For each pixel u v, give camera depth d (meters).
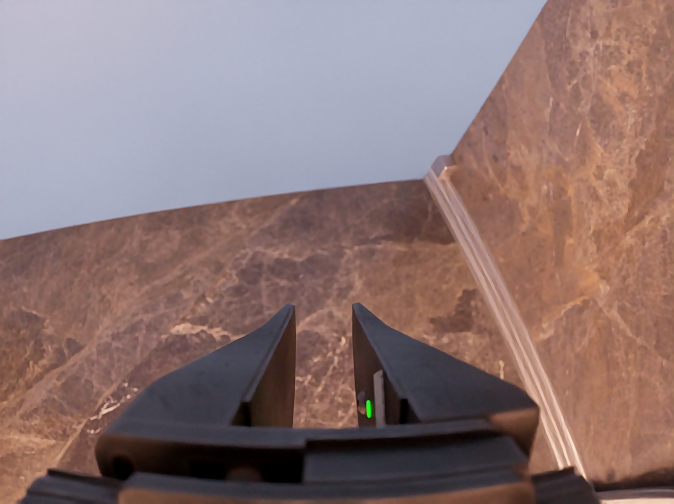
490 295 0.631
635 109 0.377
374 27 0.427
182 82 0.410
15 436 0.378
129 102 0.404
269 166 0.578
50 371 0.428
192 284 0.535
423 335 0.581
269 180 0.604
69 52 0.322
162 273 0.532
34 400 0.405
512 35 0.488
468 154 0.658
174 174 0.525
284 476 0.057
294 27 0.398
